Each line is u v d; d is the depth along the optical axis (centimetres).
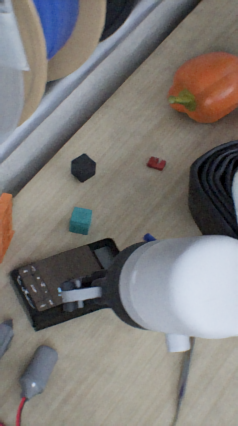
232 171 123.9
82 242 121.0
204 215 119.8
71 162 125.8
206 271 79.5
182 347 90.1
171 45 142.1
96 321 114.5
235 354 113.1
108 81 140.6
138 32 141.7
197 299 79.2
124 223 123.0
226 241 80.6
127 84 137.1
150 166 128.5
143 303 86.2
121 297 91.2
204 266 79.5
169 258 81.8
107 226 122.6
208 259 79.7
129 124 132.7
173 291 79.7
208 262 79.6
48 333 113.2
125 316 93.0
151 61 140.0
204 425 107.7
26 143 127.7
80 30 72.6
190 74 129.2
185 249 80.5
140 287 86.2
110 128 132.1
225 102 129.1
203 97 128.4
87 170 125.4
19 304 115.2
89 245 117.1
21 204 123.8
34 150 130.6
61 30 70.6
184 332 82.6
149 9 85.2
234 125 133.8
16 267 118.2
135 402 108.8
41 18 68.0
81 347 112.4
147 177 127.6
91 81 135.8
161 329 87.5
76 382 109.8
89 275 103.6
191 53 141.4
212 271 79.6
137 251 91.0
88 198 125.0
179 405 108.5
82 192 125.5
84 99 136.5
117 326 114.3
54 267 115.0
